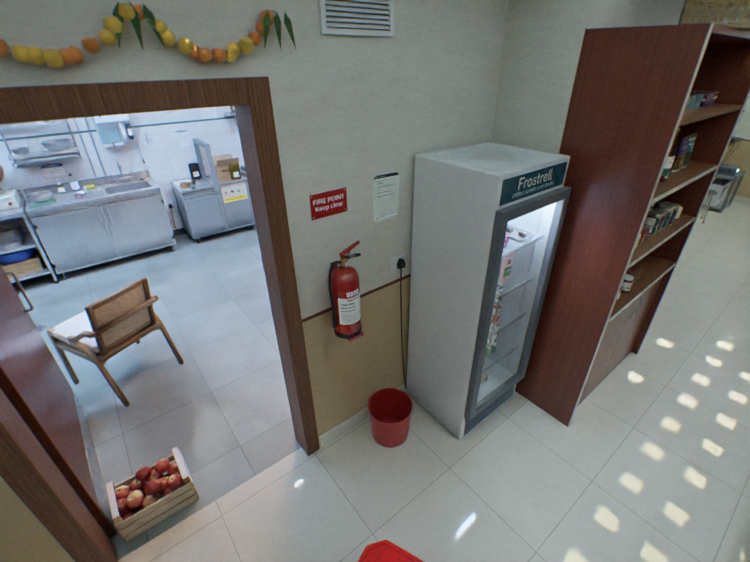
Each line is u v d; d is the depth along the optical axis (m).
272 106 1.435
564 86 1.918
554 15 1.847
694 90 2.318
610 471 2.310
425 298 2.278
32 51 0.957
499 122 2.270
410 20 1.672
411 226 2.201
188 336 3.473
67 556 1.631
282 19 1.347
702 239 5.288
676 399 2.796
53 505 1.493
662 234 2.338
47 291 4.163
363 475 2.302
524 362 2.547
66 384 2.460
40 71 1.018
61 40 1.020
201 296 4.062
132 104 1.164
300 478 2.286
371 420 2.422
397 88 1.770
